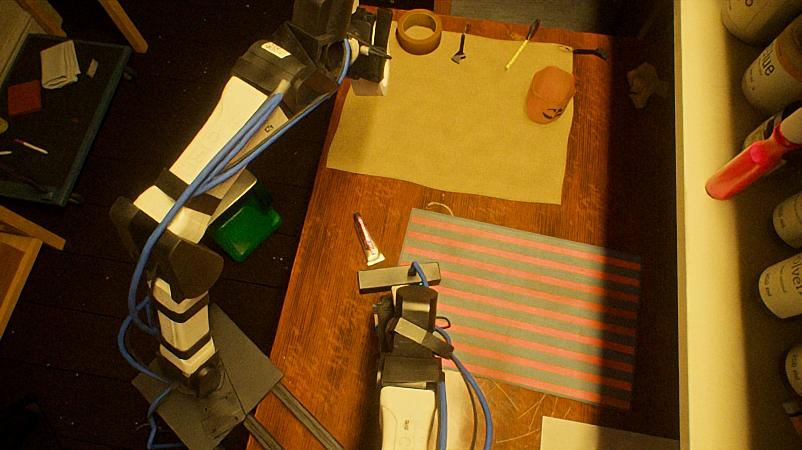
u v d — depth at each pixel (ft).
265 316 6.105
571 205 3.404
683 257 1.853
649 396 2.977
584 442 2.896
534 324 3.121
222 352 3.021
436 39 3.760
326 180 3.499
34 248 5.988
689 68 2.113
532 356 3.055
